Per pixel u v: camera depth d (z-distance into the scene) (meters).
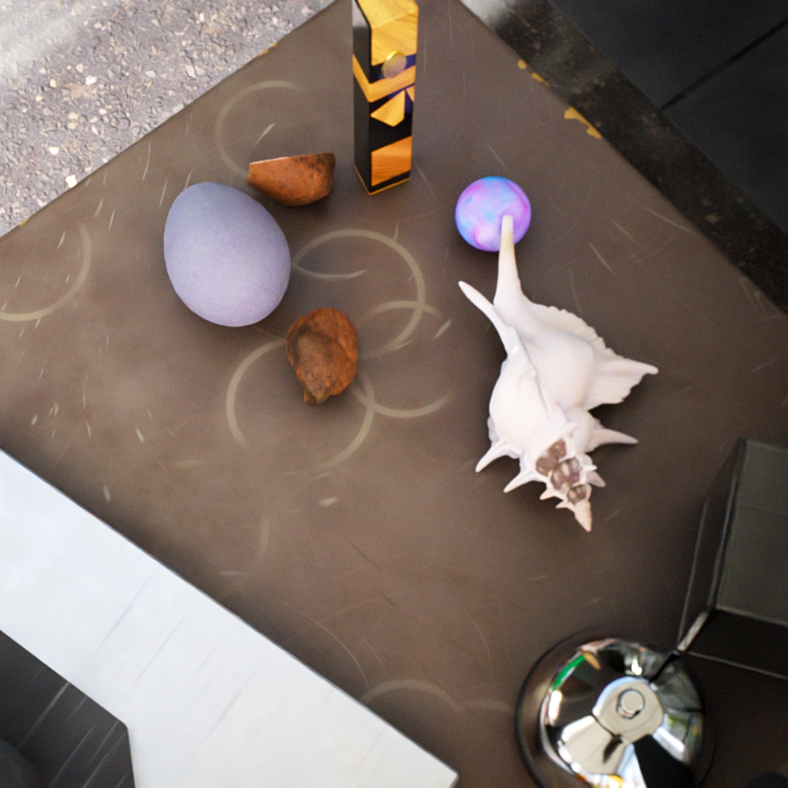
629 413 0.811
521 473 0.783
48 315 0.870
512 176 0.866
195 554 0.811
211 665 0.772
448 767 0.742
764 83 1.691
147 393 0.846
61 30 1.824
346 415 0.828
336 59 0.906
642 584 0.779
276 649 0.771
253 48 1.785
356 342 0.824
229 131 0.897
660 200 0.851
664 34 1.726
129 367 0.853
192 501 0.822
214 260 0.806
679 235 0.842
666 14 1.735
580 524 0.793
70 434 0.843
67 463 0.837
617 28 1.736
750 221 1.639
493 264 0.849
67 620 0.789
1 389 0.857
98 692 0.774
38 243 0.886
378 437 0.822
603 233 0.848
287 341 0.818
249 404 0.837
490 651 0.776
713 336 0.820
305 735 0.755
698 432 0.803
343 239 0.865
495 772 0.755
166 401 0.843
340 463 0.819
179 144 0.898
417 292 0.848
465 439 0.816
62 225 0.889
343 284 0.855
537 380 0.756
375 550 0.801
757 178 1.652
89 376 0.854
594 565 0.785
